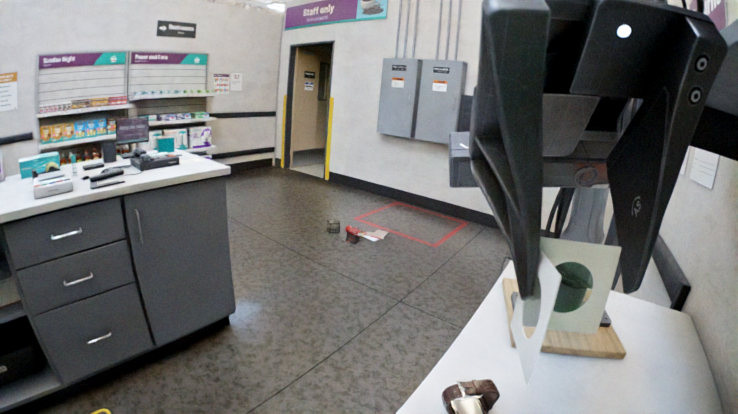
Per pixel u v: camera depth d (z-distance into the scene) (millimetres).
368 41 4141
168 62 3655
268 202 3847
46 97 2468
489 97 129
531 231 123
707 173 581
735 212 412
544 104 134
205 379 1322
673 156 100
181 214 1306
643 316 526
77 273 945
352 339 1763
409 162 4172
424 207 4171
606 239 2210
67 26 2425
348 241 3009
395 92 3905
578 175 194
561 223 417
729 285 379
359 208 3935
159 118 3601
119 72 3155
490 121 143
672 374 357
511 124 111
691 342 422
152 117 3563
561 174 198
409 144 4119
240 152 5073
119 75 3168
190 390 1237
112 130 3128
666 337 451
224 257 1552
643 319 516
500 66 100
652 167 110
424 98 3699
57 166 1076
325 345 1692
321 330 1810
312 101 5651
